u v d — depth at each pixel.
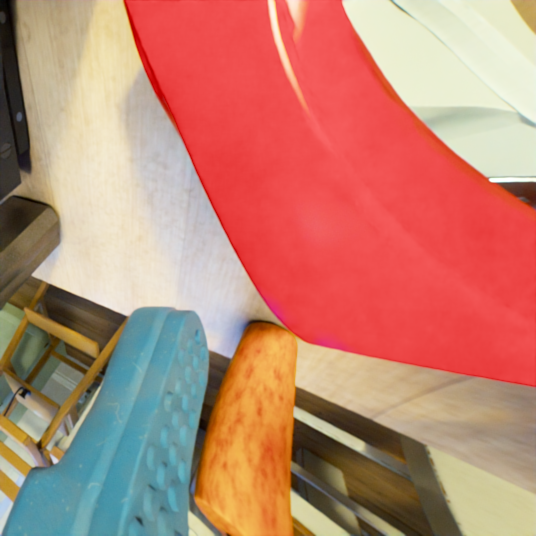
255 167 0.084
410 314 0.083
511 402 0.146
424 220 0.077
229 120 0.085
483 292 0.078
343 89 0.075
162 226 0.177
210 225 0.158
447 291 0.079
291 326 0.101
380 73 0.080
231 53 0.080
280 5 0.075
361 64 0.076
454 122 0.097
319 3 0.074
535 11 0.096
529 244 0.081
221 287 0.176
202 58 0.084
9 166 0.190
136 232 0.192
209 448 0.136
